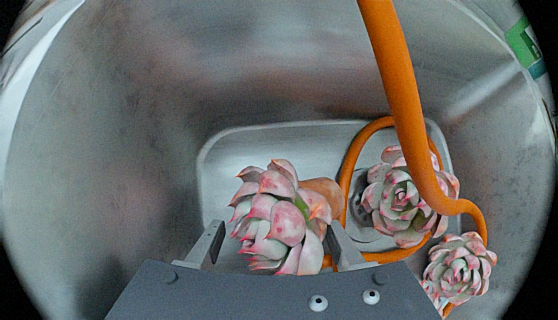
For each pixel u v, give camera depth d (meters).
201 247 0.095
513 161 0.112
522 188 0.095
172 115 0.131
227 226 0.179
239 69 0.131
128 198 0.077
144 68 0.087
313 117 0.216
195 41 0.099
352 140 0.221
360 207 0.195
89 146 0.054
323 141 0.217
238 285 0.053
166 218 0.114
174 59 0.101
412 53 0.120
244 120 0.204
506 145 0.123
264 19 0.093
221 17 0.088
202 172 0.194
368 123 0.231
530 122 0.083
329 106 0.196
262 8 0.086
